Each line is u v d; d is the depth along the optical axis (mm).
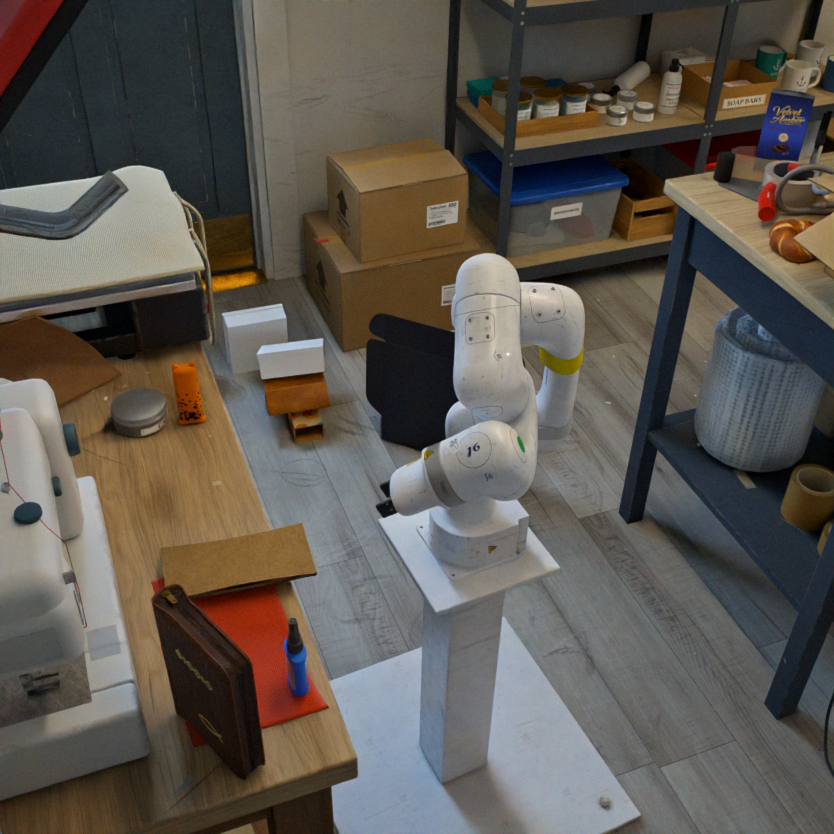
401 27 3046
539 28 3213
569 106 3028
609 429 2807
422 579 1554
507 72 3264
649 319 3248
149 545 1332
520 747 2003
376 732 2023
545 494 2596
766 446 2151
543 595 2330
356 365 3020
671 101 3128
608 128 3062
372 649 2200
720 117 3146
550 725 2044
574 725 2045
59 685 1098
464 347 1190
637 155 3651
